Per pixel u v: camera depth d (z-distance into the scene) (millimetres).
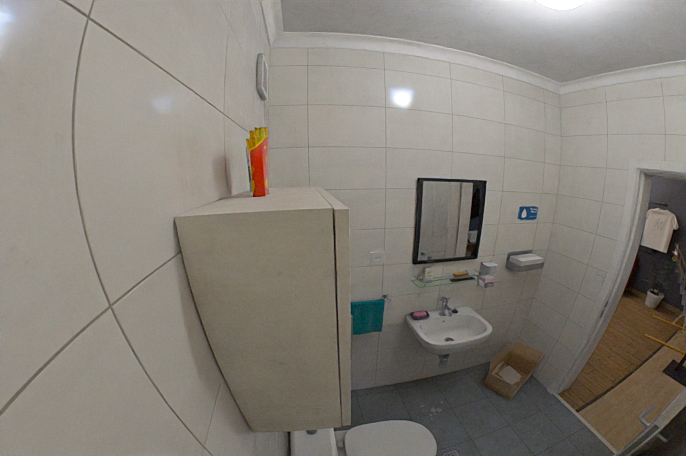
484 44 989
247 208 314
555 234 1652
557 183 1567
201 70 312
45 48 60
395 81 1197
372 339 1698
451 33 934
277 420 412
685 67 407
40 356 75
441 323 1613
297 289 326
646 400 1027
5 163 61
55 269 101
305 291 329
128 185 184
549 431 1152
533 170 1497
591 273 1329
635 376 1329
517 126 1379
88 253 133
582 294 1395
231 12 381
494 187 1486
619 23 431
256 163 438
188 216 275
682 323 1721
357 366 1767
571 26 600
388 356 1781
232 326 329
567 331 1491
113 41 116
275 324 338
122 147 169
